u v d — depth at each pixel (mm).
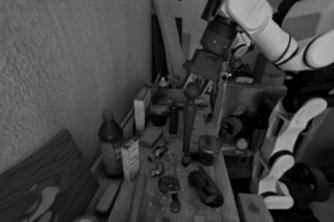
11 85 344
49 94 426
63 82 473
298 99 870
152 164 623
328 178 1738
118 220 444
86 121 602
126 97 991
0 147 340
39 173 392
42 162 400
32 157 382
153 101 1019
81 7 532
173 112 743
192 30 1687
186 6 1599
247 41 953
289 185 1222
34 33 389
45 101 415
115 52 796
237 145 1741
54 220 417
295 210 1252
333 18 646
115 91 828
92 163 665
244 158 1987
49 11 422
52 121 444
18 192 359
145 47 1363
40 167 395
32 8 390
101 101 703
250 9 420
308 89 818
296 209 1253
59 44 449
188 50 1750
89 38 579
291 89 875
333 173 1866
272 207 1179
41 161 398
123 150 494
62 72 465
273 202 1154
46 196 401
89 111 619
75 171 489
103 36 673
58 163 438
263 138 1701
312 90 822
